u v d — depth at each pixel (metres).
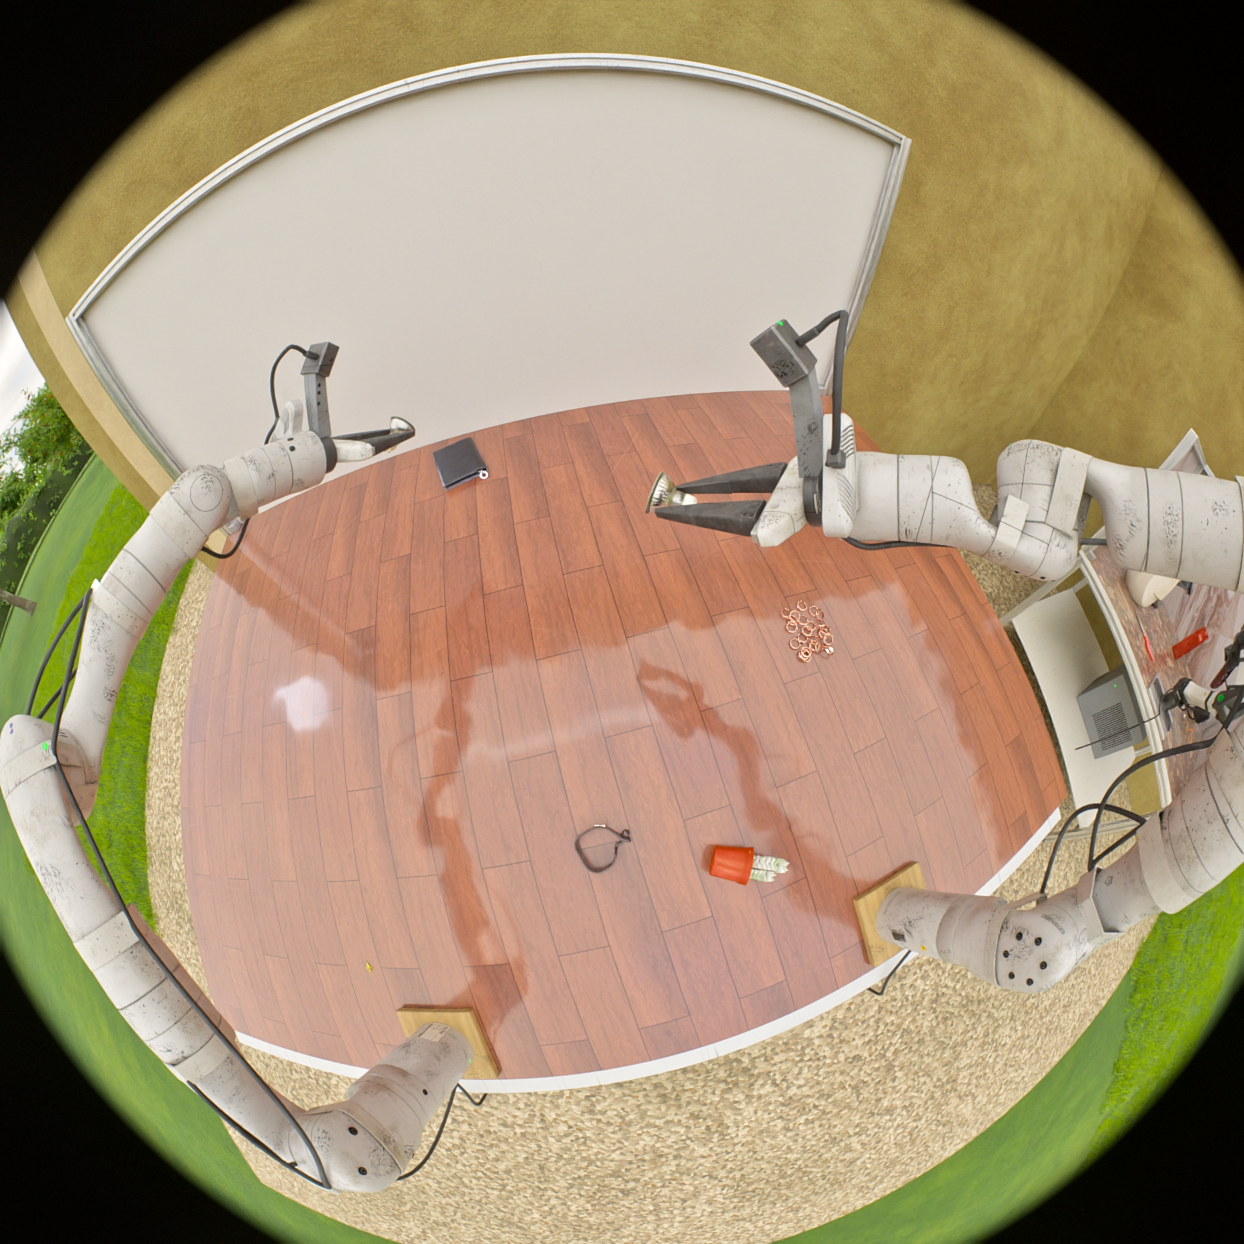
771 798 0.516
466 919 0.428
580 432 0.866
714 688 0.592
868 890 0.441
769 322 0.785
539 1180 0.424
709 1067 0.741
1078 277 0.508
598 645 0.622
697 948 0.420
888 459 0.243
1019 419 1.445
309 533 0.739
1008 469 0.185
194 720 0.516
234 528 0.748
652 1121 0.622
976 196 0.430
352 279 0.440
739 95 0.254
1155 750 0.490
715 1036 0.351
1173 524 0.071
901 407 1.400
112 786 0.894
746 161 0.399
